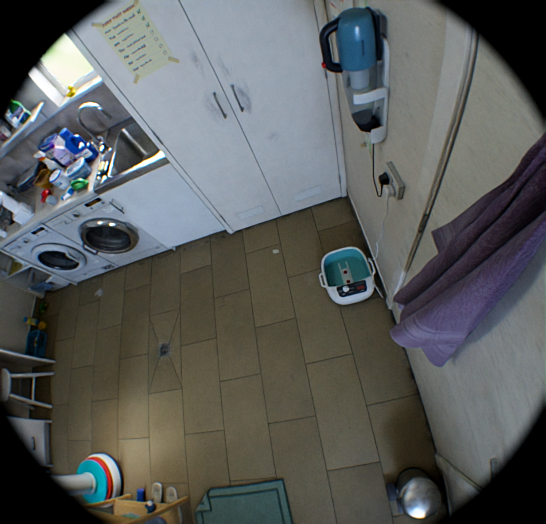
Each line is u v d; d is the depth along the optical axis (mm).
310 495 1370
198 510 1461
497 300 452
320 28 1047
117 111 1798
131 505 1439
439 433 1162
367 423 1445
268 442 1552
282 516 1354
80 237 1959
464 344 708
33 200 1840
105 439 1851
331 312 1763
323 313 1776
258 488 1451
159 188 1708
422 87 537
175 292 2204
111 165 1666
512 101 308
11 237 1792
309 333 1750
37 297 2652
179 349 1981
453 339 578
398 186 846
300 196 2011
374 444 1390
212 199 1887
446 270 529
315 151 1664
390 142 849
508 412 515
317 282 1876
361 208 1694
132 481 1665
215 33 1010
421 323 566
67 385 2157
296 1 944
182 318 2082
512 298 446
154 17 905
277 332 1816
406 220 928
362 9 558
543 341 372
